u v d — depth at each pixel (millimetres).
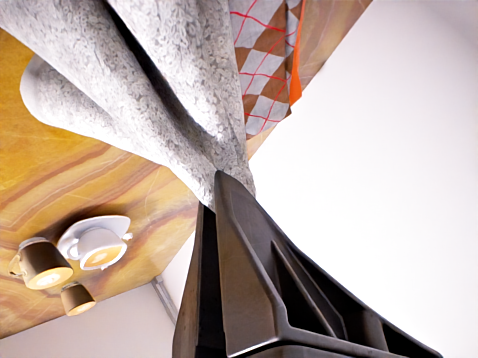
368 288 594
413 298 539
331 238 613
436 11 391
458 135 418
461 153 423
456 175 435
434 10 392
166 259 1068
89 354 1024
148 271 1086
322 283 115
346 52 478
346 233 586
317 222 623
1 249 505
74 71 110
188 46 92
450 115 417
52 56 113
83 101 150
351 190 549
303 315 90
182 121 121
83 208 521
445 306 507
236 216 106
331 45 474
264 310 71
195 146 122
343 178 551
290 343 68
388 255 543
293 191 637
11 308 746
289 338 67
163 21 86
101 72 103
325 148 555
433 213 471
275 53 380
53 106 155
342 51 481
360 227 562
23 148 351
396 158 480
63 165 406
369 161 510
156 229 775
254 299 76
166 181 585
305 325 88
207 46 114
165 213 716
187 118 114
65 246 586
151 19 86
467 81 394
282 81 431
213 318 103
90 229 579
